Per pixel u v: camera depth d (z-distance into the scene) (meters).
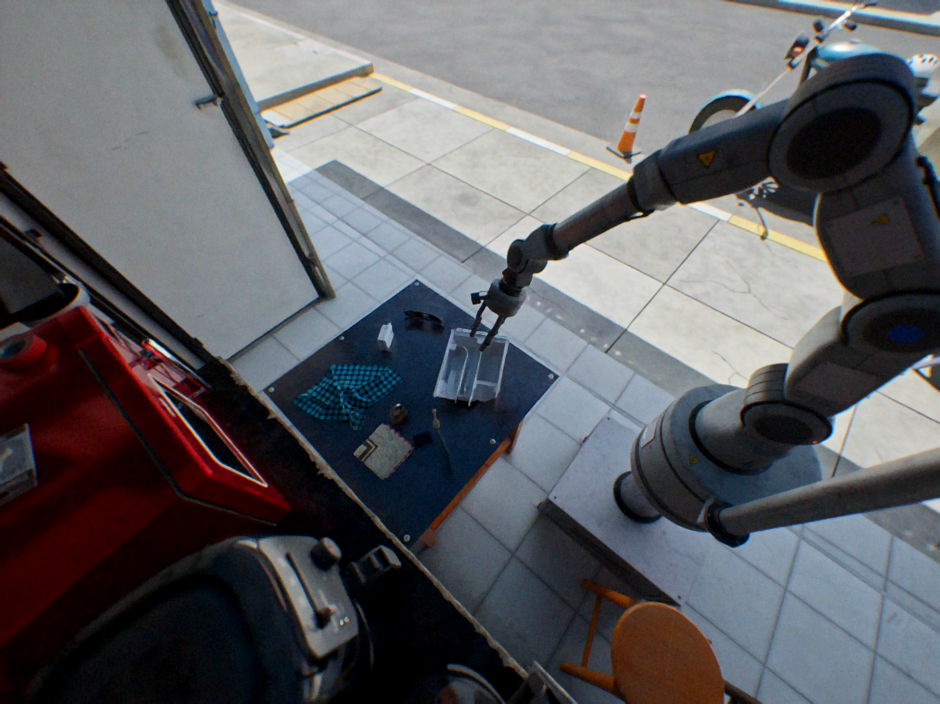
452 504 1.429
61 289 1.041
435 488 0.949
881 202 0.396
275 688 0.313
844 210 0.419
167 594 0.356
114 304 1.390
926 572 1.475
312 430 1.043
